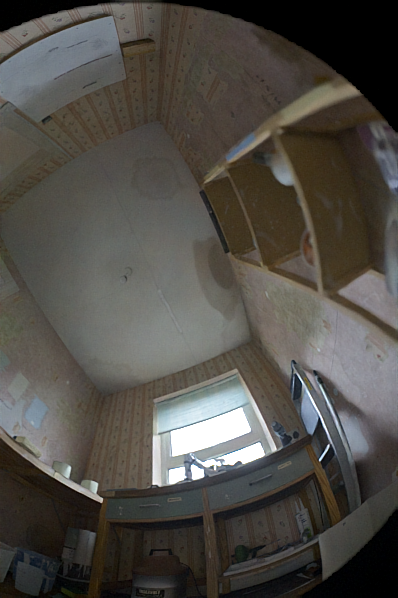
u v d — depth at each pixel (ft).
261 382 5.276
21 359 5.182
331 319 2.002
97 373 8.107
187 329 7.047
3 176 4.862
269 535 1.549
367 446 1.007
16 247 6.050
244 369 6.130
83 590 0.935
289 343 3.789
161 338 7.250
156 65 1.481
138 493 2.569
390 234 0.341
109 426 6.783
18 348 5.234
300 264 2.389
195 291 6.454
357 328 1.430
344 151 0.534
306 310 2.680
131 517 2.214
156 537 2.603
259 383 5.291
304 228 1.801
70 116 2.621
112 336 7.323
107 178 5.069
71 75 1.234
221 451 4.629
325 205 0.848
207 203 2.810
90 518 3.309
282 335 4.076
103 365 7.908
